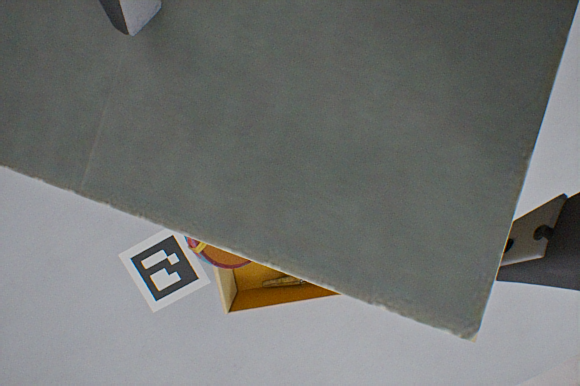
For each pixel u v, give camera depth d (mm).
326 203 87
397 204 82
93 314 640
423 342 623
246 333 633
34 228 626
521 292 606
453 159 80
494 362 622
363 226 84
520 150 77
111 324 641
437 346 622
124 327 641
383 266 82
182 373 647
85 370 654
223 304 556
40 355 654
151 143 102
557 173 580
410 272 80
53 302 640
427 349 624
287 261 88
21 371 659
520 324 612
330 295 553
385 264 82
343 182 86
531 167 581
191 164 98
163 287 629
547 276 85
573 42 556
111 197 104
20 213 623
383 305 81
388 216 83
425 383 631
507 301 608
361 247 84
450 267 78
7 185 618
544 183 583
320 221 87
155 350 644
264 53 94
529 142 76
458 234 78
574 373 1414
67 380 657
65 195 616
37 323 646
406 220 81
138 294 632
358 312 621
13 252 632
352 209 85
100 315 640
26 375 659
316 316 625
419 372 629
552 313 608
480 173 78
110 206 104
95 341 646
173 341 640
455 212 79
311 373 637
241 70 96
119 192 103
